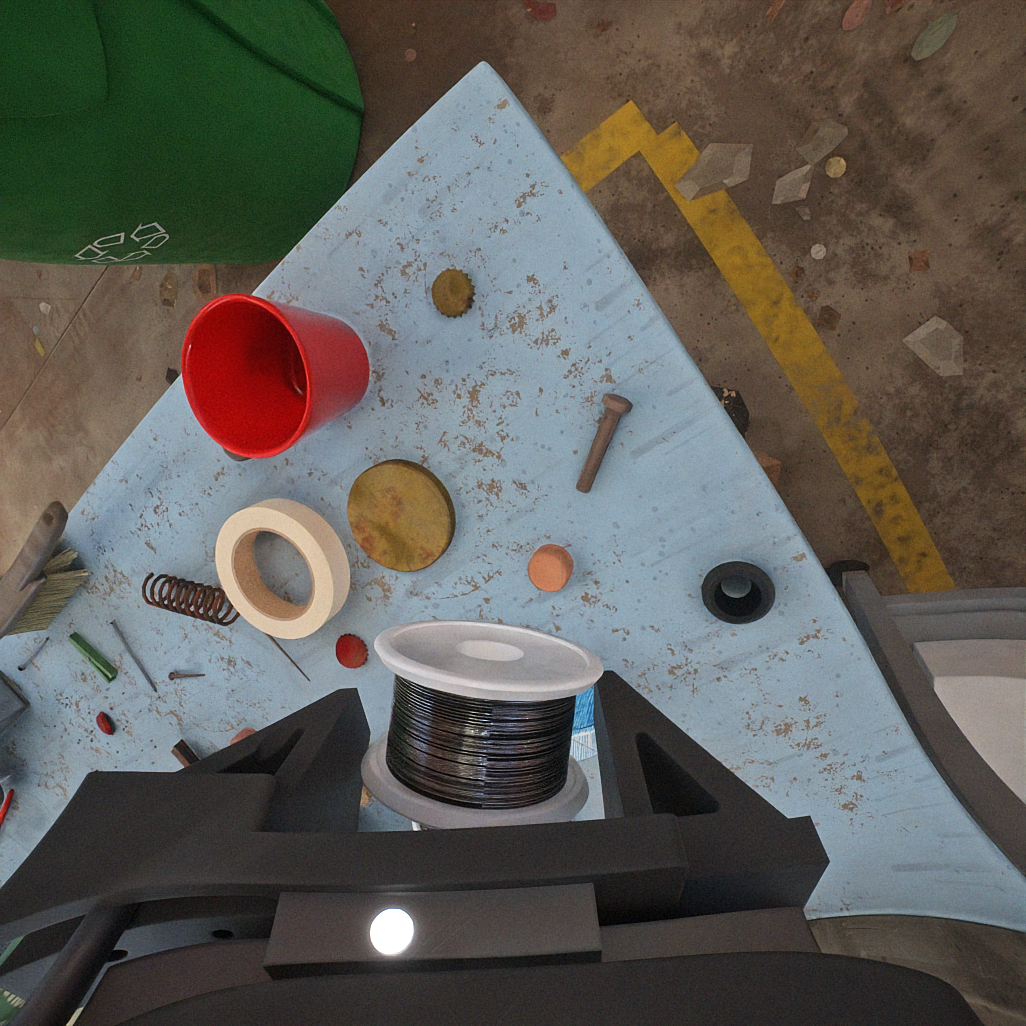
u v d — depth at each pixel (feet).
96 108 2.100
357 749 0.408
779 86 2.955
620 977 0.191
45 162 2.090
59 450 5.542
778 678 1.264
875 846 1.302
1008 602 2.704
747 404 3.489
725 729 1.338
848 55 2.842
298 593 1.627
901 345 3.130
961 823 1.224
